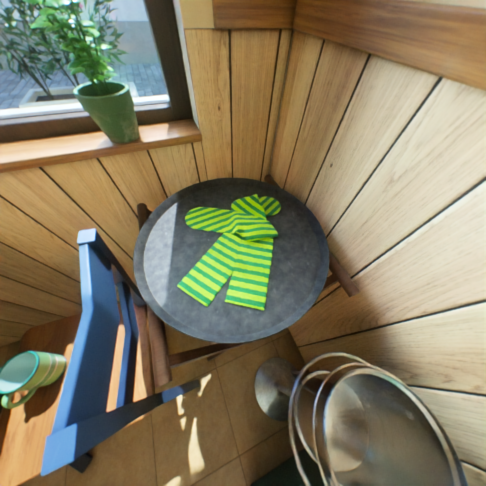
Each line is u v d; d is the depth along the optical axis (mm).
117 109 373
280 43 418
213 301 364
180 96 478
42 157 393
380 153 314
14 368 486
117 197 557
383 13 243
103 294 337
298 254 435
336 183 422
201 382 903
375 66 284
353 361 562
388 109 285
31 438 469
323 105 393
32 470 439
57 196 491
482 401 282
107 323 319
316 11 328
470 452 321
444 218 260
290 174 582
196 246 437
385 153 308
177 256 420
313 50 376
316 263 423
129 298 499
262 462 760
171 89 461
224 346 475
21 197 461
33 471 438
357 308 478
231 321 344
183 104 494
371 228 372
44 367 486
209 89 434
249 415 841
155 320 345
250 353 981
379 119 301
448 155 238
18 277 650
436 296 299
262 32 392
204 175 614
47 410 499
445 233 264
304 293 381
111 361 312
